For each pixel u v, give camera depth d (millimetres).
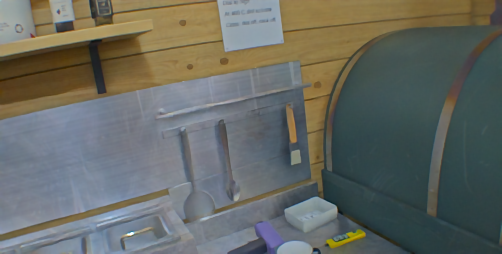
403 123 965
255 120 1201
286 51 1211
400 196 991
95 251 874
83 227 957
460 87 838
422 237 922
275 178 1275
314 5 1225
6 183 912
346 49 1315
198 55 1087
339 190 1232
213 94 1124
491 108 751
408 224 962
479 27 1028
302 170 1319
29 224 956
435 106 884
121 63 997
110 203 1047
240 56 1145
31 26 776
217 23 1094
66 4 750
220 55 1117
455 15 1552
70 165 980
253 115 1190
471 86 815
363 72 1167
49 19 895
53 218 982
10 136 899
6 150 900
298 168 1310
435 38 1053
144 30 760
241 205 1244
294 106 1250
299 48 1230
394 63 1077
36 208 958
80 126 974
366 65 1175
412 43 1100
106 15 819
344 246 1034
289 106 1208
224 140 1137
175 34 1046
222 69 1128
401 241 1000
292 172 1301
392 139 996
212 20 1085
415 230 941
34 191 948
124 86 1012
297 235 1130
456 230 814
